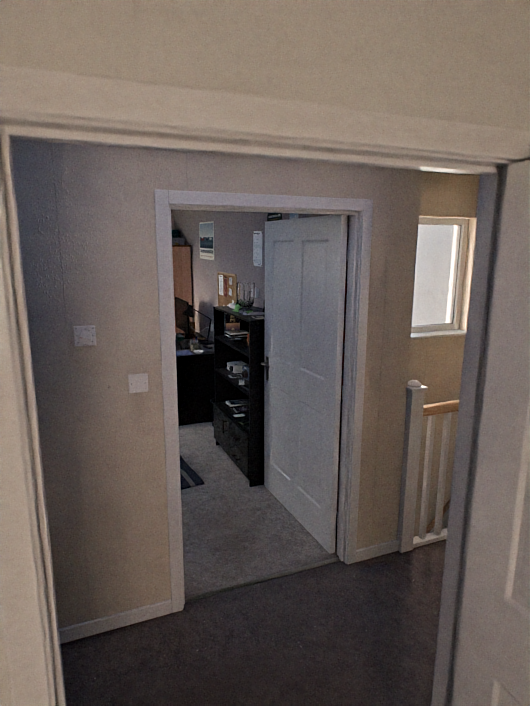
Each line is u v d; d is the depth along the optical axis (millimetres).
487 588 1136
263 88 791
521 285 989
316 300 2877
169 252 2148
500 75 960
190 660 2228
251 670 2177
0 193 681
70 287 2037
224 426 4274
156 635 2370
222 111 759
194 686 2096
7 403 725
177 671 2170
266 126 790
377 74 861
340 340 2718
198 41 740
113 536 2325
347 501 2830
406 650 2287
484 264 1114
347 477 2809
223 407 4400
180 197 2119
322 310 2826
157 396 2271
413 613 2518
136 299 2149
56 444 2141
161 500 2382
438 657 1386
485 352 1146
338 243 2616
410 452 2878
